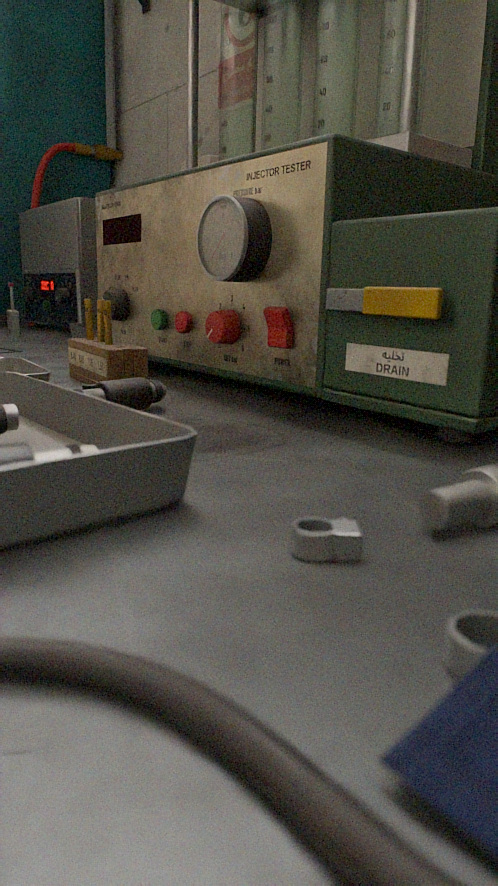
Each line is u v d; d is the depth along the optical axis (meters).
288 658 0.134
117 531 0.201
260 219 0.391
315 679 0.127
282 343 0.394
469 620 0.137
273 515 0.219
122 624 0.146
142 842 0.088
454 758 0.097
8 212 1.133
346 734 0.111
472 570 0.179
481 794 0.091
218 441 0.323
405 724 0.114
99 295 0.613
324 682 0.126
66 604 0.154
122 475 0.201
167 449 0.210
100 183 1.229
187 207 0.469
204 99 0.981
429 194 0.405
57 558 0.180
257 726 0.101
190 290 0.481
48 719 0.113
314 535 0.180
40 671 0.121
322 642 0.140
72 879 0.082
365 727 0.113
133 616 0.149
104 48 1.174
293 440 0.329
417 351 0.319
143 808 0.094
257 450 0.307
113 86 1.172
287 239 0.386
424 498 0.203
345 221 0.347
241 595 0.161
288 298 0.392
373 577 0.173
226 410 0.405
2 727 0.110
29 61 1.097
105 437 0.277
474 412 0.298
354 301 0.332
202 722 0.106
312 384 0.386
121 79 1.182
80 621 0.147
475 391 0.296
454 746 0.099
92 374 0.478
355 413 0.406
